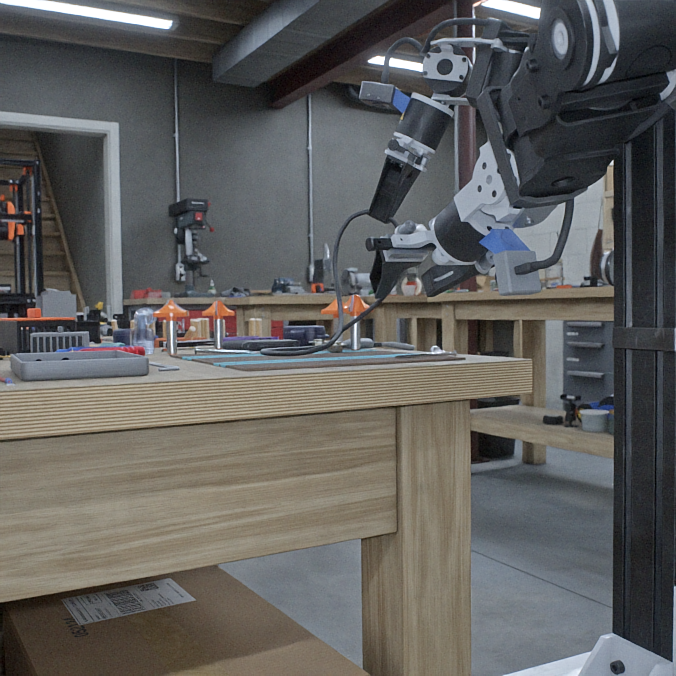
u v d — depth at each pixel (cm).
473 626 195.7
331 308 103.7
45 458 62.4
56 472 62.9
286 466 73.1
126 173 550.9
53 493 62.8
